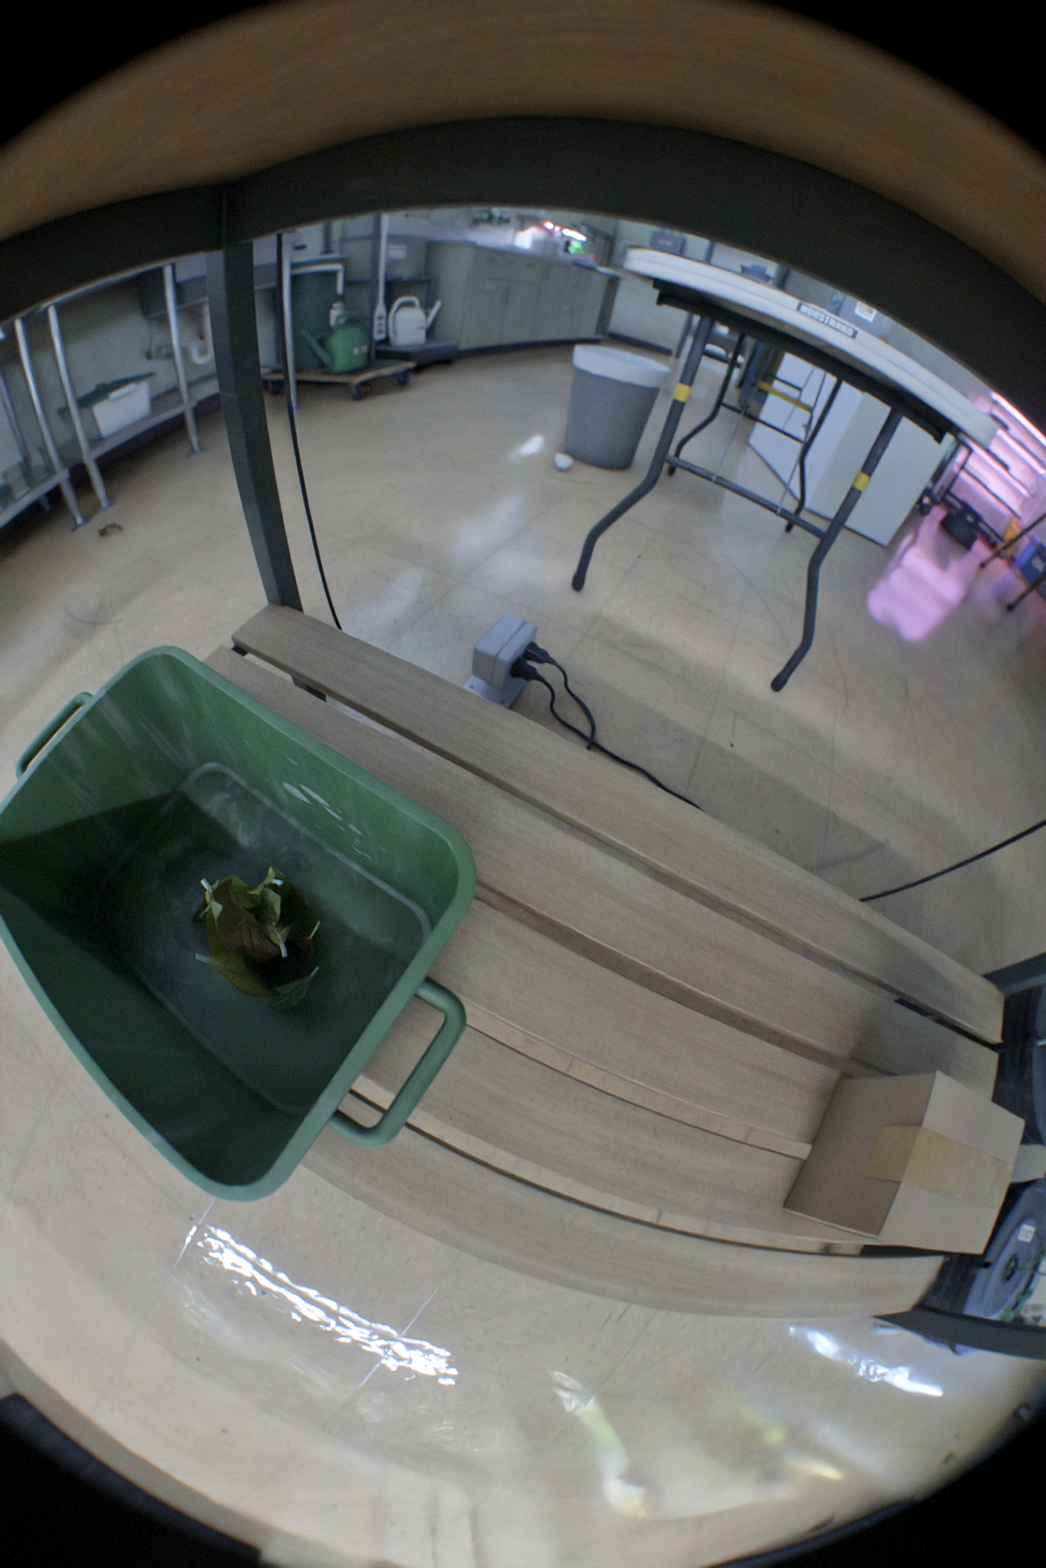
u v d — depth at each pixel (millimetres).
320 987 345
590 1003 373
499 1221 269
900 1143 220
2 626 781
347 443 1373
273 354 1677
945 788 923
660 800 485
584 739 813
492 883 417
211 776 422
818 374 1386
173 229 115
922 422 417
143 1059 212
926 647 1285
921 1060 358
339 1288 341
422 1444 180
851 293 107
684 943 410
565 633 945
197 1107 211
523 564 1054
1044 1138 247
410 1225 258
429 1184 280
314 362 1621
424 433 1467
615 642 954
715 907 688
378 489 1188
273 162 94
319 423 1490
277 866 390
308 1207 400
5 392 575
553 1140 311
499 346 2562
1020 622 2060
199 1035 302
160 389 1278
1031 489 2562
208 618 854
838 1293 213
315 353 1580
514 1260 251
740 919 682
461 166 110
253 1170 178
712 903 691
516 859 431
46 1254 202
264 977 340
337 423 1492
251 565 955
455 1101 319
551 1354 313
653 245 2991
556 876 428
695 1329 334
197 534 1015
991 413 2431
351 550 1013
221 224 142
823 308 2790
